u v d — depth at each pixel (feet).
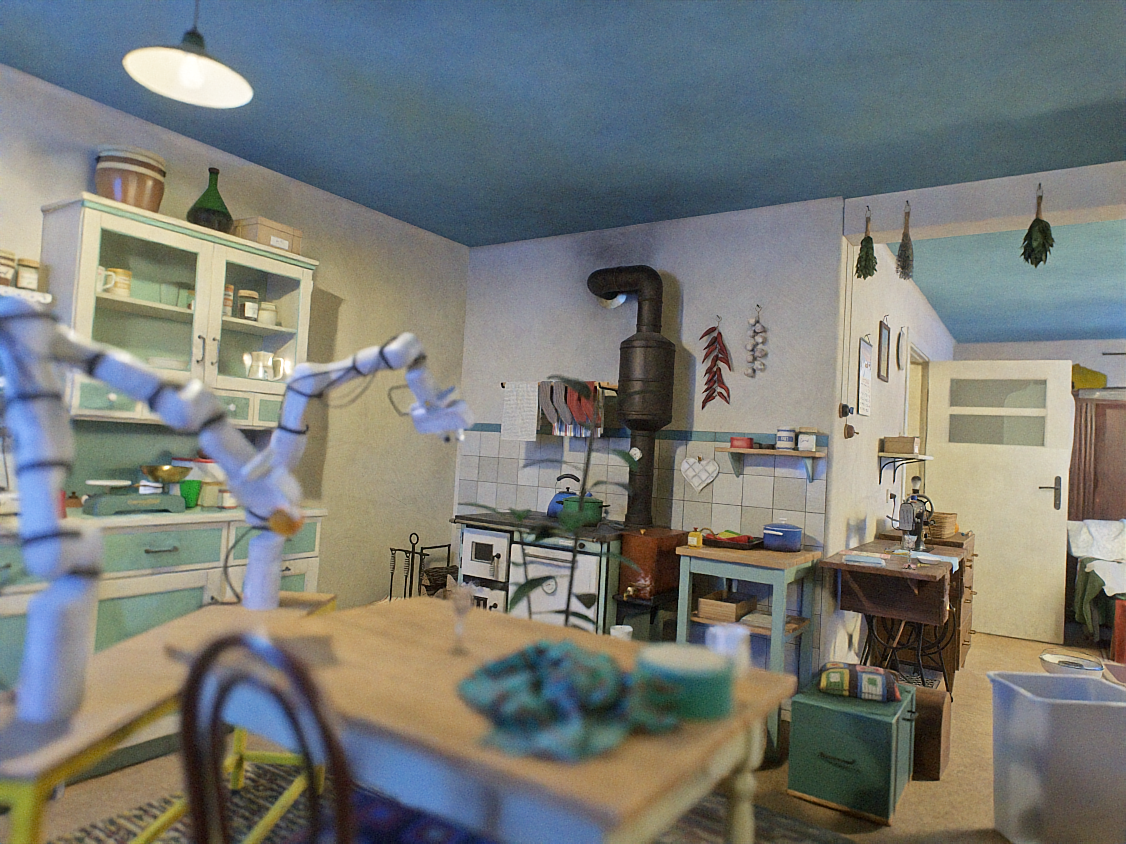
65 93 8.838
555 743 3.280
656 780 3.116
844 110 8.203
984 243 12.686
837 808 8.145
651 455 11.622
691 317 12.172
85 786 7.734
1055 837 7.252
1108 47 6.727
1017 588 17.202
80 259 8.123
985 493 17.621
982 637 17.083
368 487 12.960
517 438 12.533
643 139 9.258
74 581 4.347
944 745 9.334
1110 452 18.977
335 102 8.718
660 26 6.791
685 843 7.250
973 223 10.048
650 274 11.719
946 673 12.723
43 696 4.145
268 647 3.162
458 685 4.115
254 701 4.438
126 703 4.441
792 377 11.178
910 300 16.078
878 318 13.252
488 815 3.411
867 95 7.842
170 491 9.925
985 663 14.775
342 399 12.438
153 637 5.851
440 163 10.442
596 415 6.976
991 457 17.609
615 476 12.739
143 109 9.218
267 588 6.969
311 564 10.043
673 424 12.228
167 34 7.420
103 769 8.048
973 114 8.129
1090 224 11.440
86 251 8.158
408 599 6.366
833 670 8.673
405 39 7.258
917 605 10.215
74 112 8.962
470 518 11.471
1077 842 7.261
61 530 4.161
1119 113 7.926
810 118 8.439
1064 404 16.997
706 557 9.963
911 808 8.298
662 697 3.755
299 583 9.917
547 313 13.817
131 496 8.270
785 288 11.326
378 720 3.603
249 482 4.972
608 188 11.055
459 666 4.545
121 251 9.412
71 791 7.613
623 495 12.631
